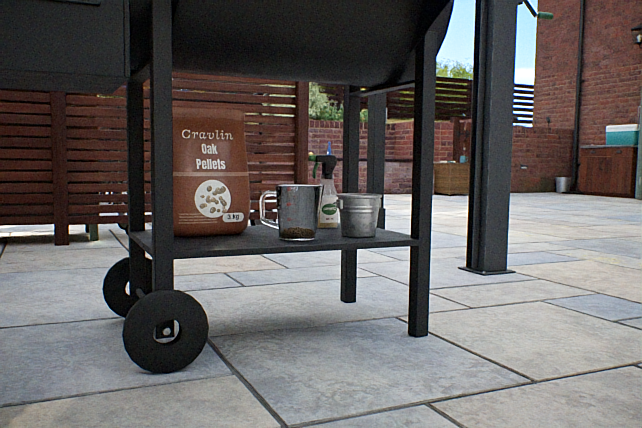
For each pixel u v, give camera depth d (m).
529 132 9.240
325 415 1.073
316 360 1.368
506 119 2.423
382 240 1.507
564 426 1.039
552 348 1.480
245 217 1.592
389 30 1.467
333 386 1.212
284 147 3.586
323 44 1.441
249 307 1.851
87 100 3.113
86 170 3.141
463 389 1.206
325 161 1.742
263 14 1.332
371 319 1.738
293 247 1.388
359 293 2.066
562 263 2.742
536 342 1.528
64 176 3.052
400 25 1.472
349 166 1.879
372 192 3.749
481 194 2.450
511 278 2.369
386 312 1.811
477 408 1.113
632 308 1.902
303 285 2.186
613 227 4.340
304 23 1.379
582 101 9.426
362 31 1.444
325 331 1.603
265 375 1.269
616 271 2.553
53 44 1.172
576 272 2.515
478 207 2.454
